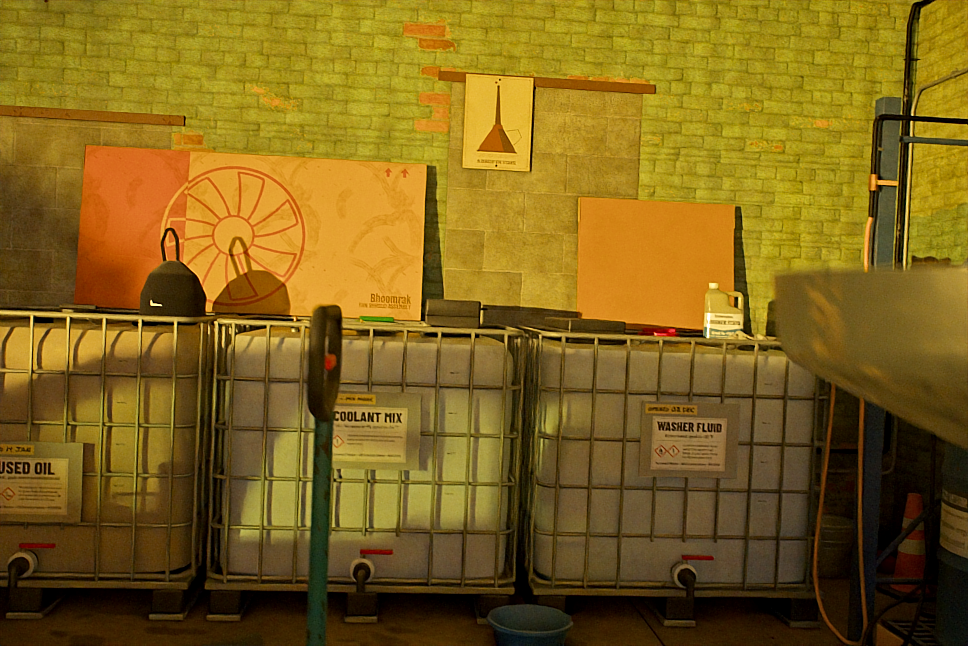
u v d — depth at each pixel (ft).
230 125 15.111
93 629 11.261
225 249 14.814
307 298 14.874
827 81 15.974
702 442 12.171
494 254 15.555
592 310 15.315
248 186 14.942
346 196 15.077
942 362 1.837
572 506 12.172
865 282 1.950
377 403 11.778
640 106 15.704
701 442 12.170
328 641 11.197
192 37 15.019
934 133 15.465
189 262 14.746
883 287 1.912
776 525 12.425
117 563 11.675
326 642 11.162
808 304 2.132
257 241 14.872
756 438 12.364
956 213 14.777
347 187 15.094
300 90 15.192
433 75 15.379
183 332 12.013
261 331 12.345
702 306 15.496
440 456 11.979
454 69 15.409
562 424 12.182
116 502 11.646
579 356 12.173
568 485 12.076
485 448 12.051
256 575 11.783
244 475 11.825
